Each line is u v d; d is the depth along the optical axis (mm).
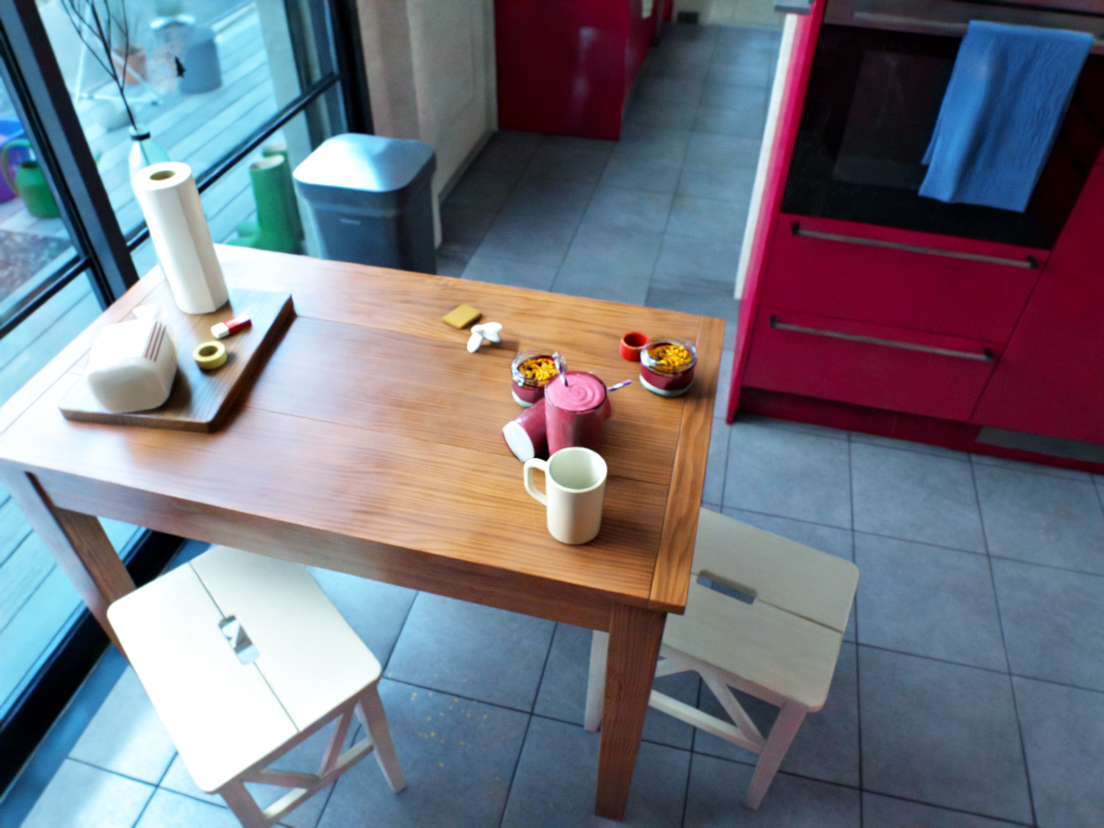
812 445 2217
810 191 1758
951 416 2064
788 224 1823
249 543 1126
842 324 1963
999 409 2013
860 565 1914
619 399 1208
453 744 1581
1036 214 1664
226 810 1477
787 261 1886
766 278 1930
